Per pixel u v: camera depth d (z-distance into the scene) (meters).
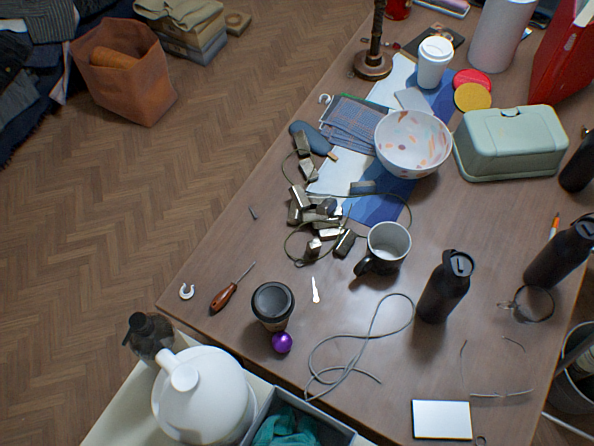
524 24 1.266
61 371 1.747
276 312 0.941
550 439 1.613
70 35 2.107
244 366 1.666
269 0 2.737
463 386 0.978
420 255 1.121
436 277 0.905
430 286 0.928
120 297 1.884
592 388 1.559
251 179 1.230
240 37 2.590
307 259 1.120
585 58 1.213
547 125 1.173
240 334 1.037
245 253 1.130
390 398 0.969
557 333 1.027
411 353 1.012
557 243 0.939
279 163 1.253
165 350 0.755
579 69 1.246
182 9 2.269
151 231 2.024
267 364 1.006
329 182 1.220
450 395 0.970
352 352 1.015
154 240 2.003
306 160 1.234
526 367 0.994
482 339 1.024
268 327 1.001
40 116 2.343
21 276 1.932
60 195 2.118
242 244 1.141
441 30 1.467
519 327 1.035
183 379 0.697
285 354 1.015
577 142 1.274
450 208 1.181
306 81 2.425
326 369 0.994
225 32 2.509
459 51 1.445
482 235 1.144
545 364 0.996
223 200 2.092
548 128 1.168
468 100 1.333
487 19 1.285
